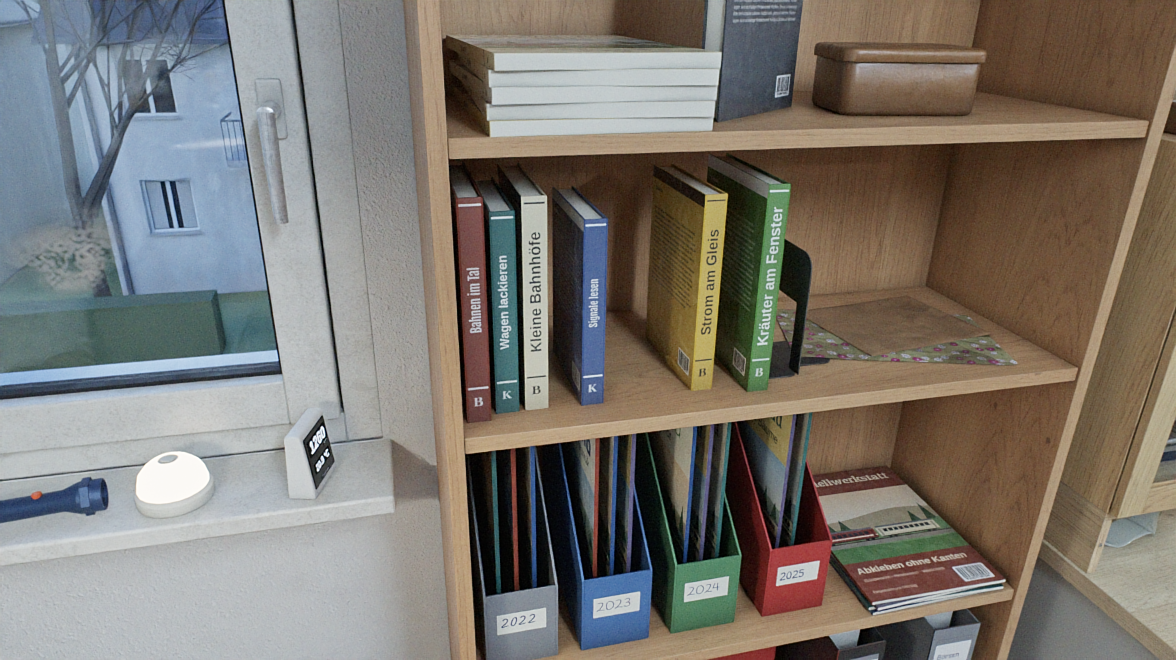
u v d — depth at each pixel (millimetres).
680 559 1021
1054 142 987
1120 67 890
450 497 815
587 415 847
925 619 1144
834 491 1297
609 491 953
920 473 1304
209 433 1074
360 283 1047
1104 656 1118
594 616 982
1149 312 1006
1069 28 951
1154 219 989
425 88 655
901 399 926
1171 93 849
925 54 829
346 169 987
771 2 816
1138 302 1020
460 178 823
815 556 1041
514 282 793
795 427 1007
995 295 1106
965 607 1105
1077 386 986
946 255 1198
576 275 835
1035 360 997
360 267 1039
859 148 1127
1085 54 933
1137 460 1043
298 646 1242
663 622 1047
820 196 1141
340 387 1150
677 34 999
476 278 767
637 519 1014
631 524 967
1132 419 1043
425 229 835
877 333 1062
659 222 953
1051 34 978
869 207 1169
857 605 1083
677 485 1008
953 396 1209
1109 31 900
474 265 762
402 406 1128
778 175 1111
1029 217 1036
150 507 952
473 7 926
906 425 1329
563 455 1104
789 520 1045
